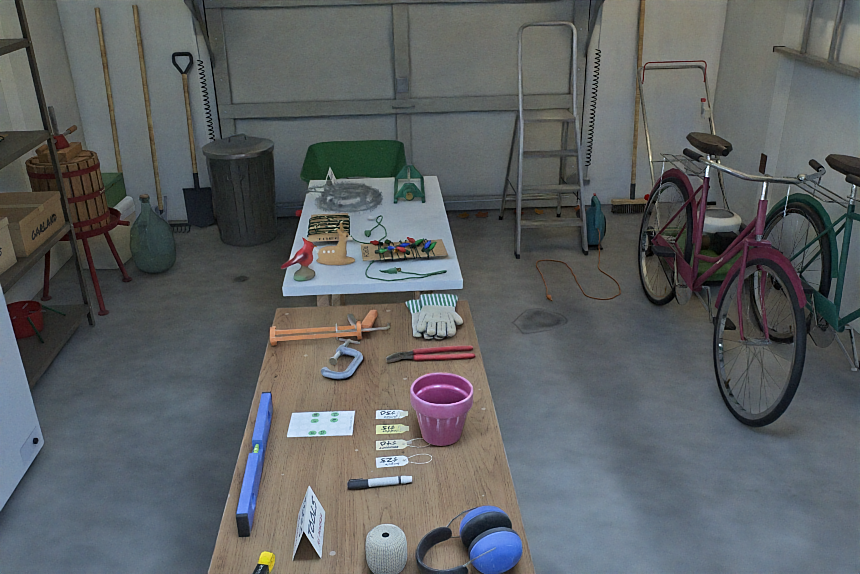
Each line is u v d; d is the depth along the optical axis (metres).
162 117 5.143
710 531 2.570
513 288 4.320
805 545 2.506
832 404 3.230
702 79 5.257
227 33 4.935
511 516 1.565
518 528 1.534
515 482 2.814
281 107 5.112
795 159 4.298
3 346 2.726
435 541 1.480
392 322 2.345
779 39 4.416
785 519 2.616
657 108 5.321
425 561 1.458
